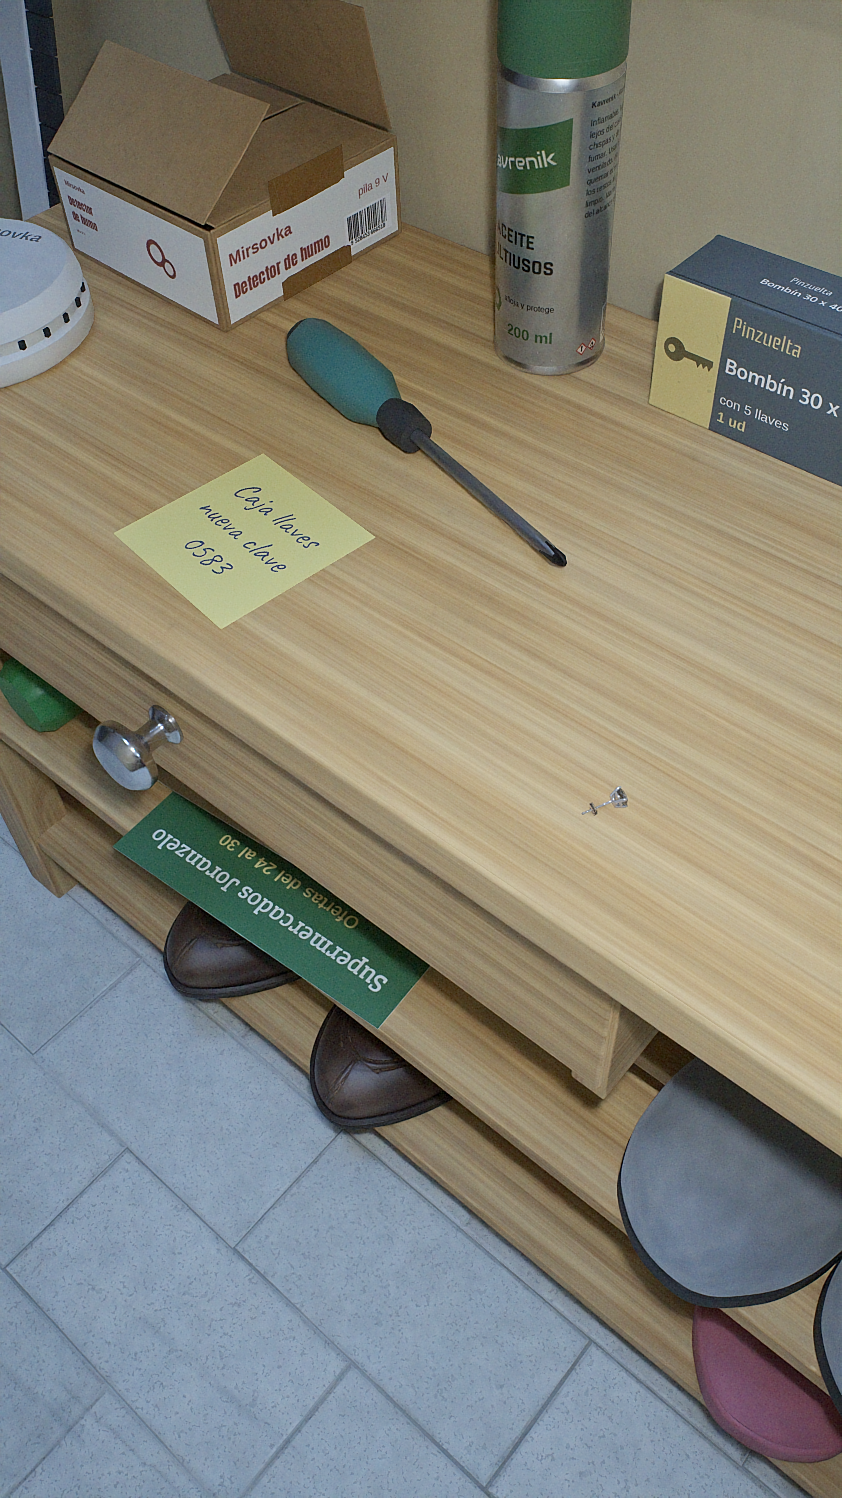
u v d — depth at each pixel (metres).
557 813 0.402
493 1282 0.738
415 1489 0.670
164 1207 0.774
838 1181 0.507
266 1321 0.728
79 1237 0.764
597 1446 0.680
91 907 0.919
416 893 0.466
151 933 0.816
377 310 0.601
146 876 0.845
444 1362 0.710
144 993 0.871
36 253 0.581
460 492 0.509
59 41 0.794
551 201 0.498
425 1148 0.715
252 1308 0.733
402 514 0.501
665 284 0.499
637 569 0.475
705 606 0.461
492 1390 0.700
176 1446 0.688
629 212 0.585
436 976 0.629
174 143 0.570
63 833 0.871
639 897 0.380
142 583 0.480
